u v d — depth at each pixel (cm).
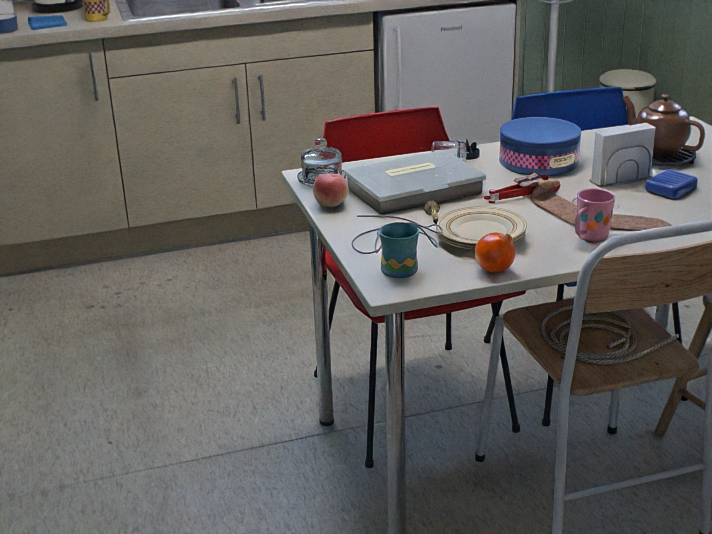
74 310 343.0
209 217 381.7
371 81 370.5
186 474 261.3
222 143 363.7
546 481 254.6
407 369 303.8
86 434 278.2
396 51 366.1
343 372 303.3
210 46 347.2
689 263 196.4
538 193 229.2
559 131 246.9
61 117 342.4
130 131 351.7
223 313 338.2
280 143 370.4
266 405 288.7
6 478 261.4
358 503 249.2
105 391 297.4
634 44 461.7
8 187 347.3
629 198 229.7
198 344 320.4
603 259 191.6
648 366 218.1
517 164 244.5
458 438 272.0
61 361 313.3
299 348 316.6
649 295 197.0
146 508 249.5
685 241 208.5
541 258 203.2
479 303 249.3
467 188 232.0
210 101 355.7
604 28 453.6
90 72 338.8
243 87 357.0
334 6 351.2
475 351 312.0
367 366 306.0
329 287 353.0
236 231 387.5
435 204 223.5
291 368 306.2
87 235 370.3
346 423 279.8
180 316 337.2
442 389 293.6
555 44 421.9
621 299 196.3
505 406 284.9
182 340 323.0
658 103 245.4
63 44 332.2
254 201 377.3
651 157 238.3
